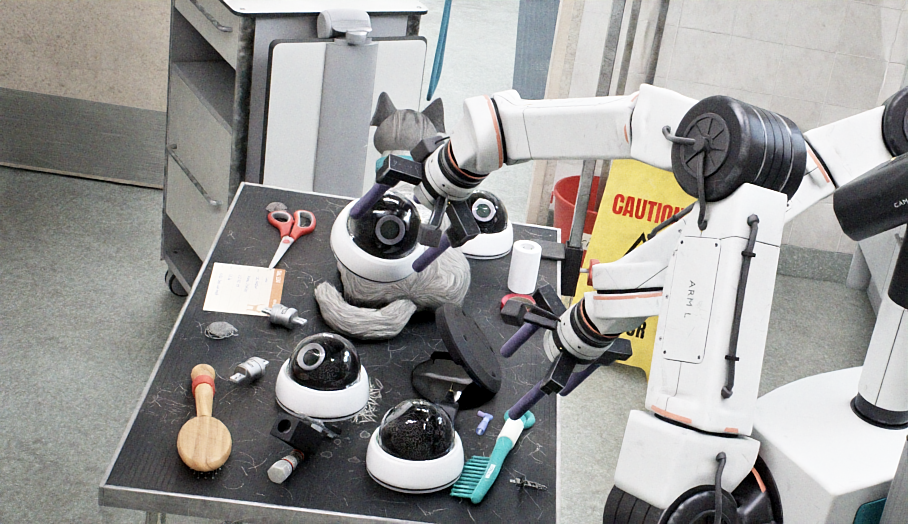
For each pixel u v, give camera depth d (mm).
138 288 3722
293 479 1857
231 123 3210
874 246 4253
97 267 3775
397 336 2209
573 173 4303
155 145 4145
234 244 2363
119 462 1820
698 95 4213
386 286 2198
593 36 4116
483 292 2379
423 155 1854
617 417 3612
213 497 1794
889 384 1529
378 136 2392
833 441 1507
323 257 2380
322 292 2221
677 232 1731
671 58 4161
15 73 4029
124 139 4132
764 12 4110
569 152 1643
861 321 4318
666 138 1510
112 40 4001
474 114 1732
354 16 3106
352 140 3196
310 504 1820
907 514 1416
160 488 1792
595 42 4124
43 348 3411
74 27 3979
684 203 3673
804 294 4404
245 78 3114
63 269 3735
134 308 3636
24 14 3956
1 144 4119
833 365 4050
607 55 2381
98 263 3793
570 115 1625
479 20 6082
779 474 1487
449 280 2216
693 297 1465
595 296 1745
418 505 1858
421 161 1861
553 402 2129
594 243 3706
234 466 1856
